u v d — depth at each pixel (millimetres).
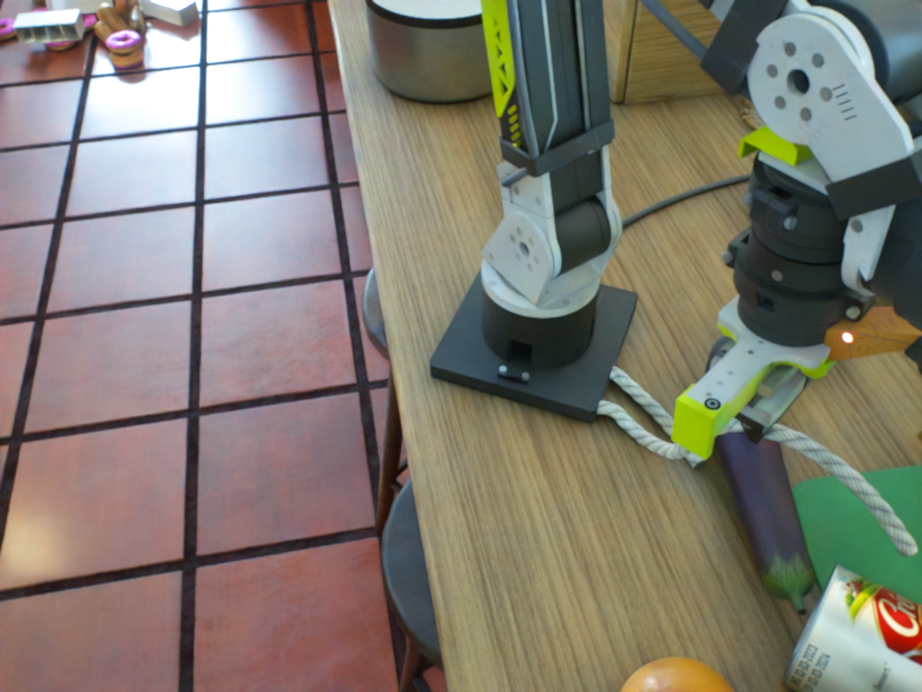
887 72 356
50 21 2818
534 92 546
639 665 562
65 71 2795
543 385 701
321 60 2819
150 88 2720
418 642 870
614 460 670
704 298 787
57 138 2544
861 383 718
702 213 867
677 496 647
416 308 783
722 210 870
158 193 2363
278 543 1644
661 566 609
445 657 570
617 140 952
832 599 505
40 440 1810
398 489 1492
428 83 981
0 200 2352
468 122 979
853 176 364
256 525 1668
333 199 2341
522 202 615
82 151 2499
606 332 739
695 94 1006
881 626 493
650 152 937
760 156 422
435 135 963
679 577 603
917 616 499
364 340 1988
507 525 633
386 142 956
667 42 950
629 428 677
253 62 2817
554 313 665
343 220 2281
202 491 1721
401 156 938
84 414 1855
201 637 1520
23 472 1757
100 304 2078
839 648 493
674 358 739
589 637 575
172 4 2961
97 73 2784
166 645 1511
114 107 2650
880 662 485
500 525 633
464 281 806
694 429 449
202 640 1516
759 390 468
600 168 610
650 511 639
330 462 1764
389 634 1519
